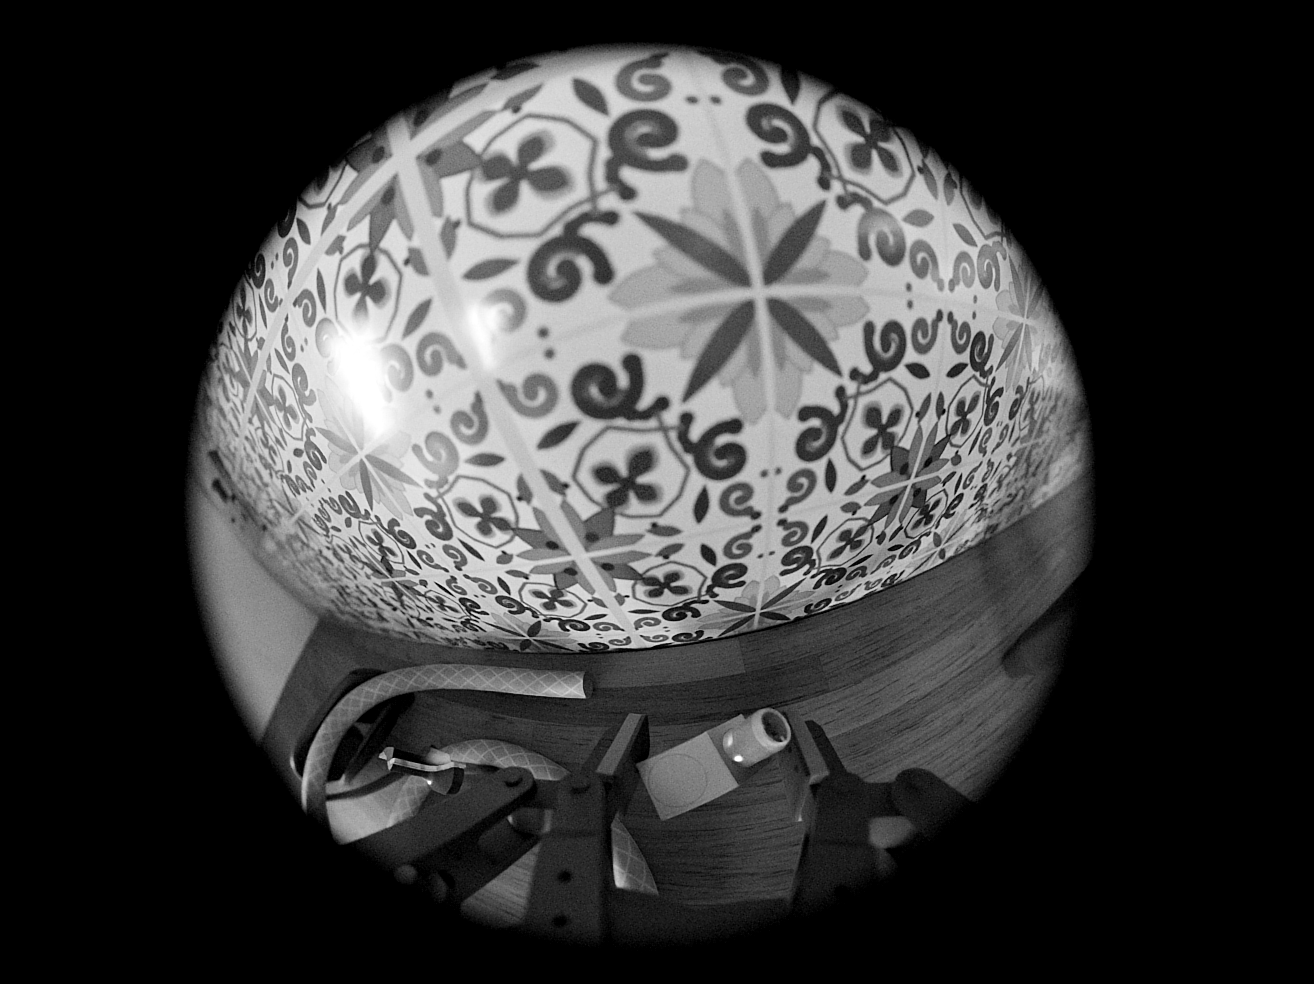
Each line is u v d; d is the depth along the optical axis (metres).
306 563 0.114
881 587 0.112
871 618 0.106
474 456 0.063
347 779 0.051
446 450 0.062
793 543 0.084
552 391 0.054
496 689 0.116
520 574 0.095
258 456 0.053
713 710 0.102
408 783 0.066
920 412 0.051
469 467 0.065
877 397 0.051
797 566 0.093
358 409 0.051
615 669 0.132
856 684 0.085
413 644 0.170
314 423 0.050
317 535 0.089
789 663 0.108
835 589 0.107
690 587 0.098
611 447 0.063
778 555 0.088
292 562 0.120
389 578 0.107
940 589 0.095
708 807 0.066
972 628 0.068
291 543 0.099
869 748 0.060
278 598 0.166
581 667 0.137
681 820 0.063
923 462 0.062
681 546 0.084
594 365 0.051
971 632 0.068
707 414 0.057
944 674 0.064
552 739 0.104
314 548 0.098
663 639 0.129
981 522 0.083
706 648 0.129
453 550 0.088
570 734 0.105
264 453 0.053
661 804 0.051
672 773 0.059
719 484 0.069
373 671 0.096
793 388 0.052
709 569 0.092
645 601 0.104
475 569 0.094
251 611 0.113
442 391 0.052
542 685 0.116
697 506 0.074
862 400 0.052
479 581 0.099
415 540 0.085
